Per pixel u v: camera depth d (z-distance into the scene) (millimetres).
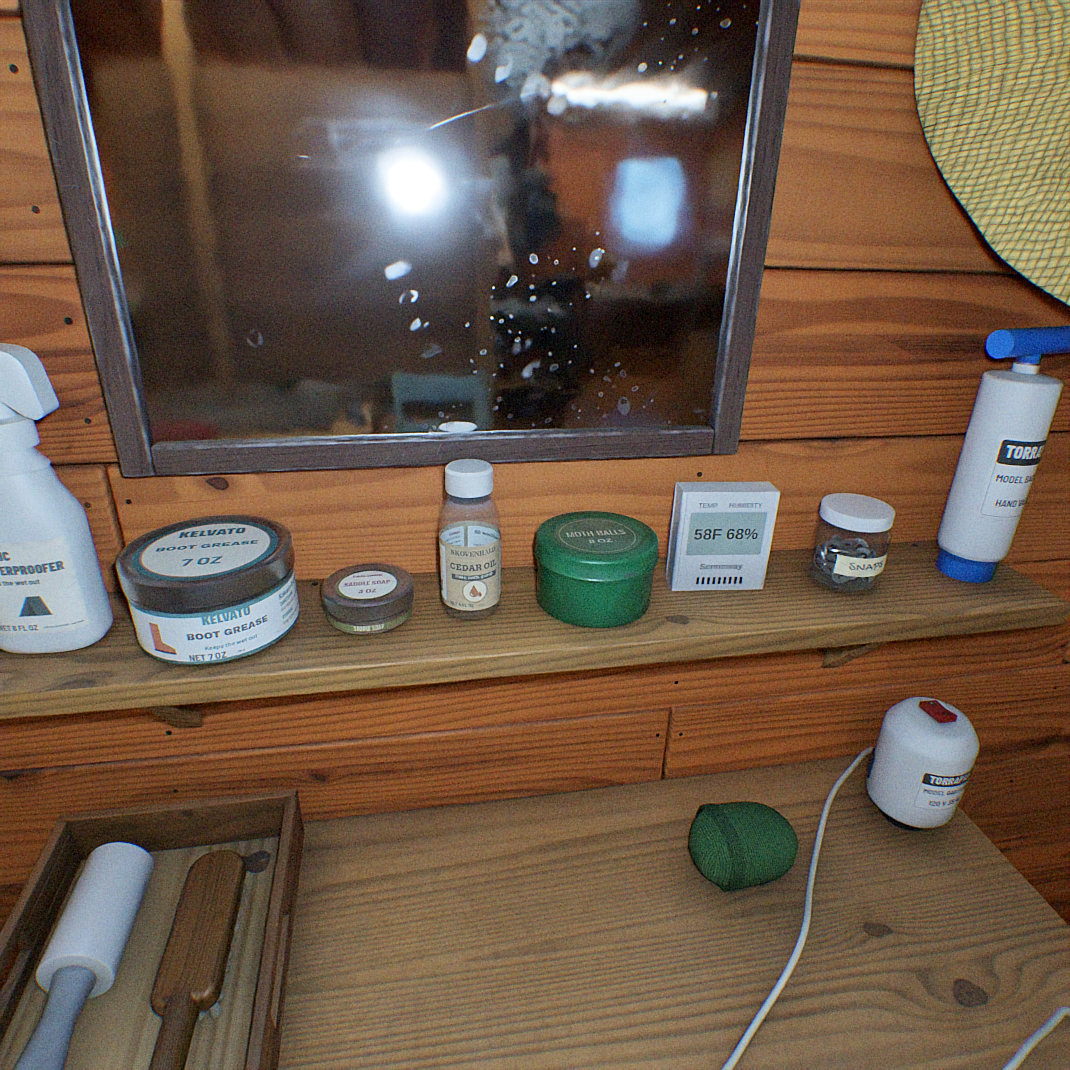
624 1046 489
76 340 466
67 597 449
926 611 541
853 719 751
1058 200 435
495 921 577
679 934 569
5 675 440
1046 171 437
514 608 532
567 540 515
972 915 587
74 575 448
